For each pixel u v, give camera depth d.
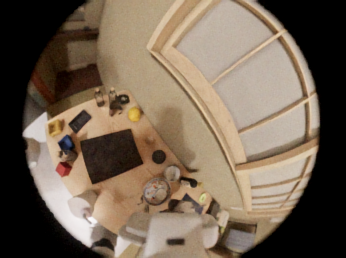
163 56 0.195
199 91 0.190
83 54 0.495
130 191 0.200
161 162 0.318
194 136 0.260
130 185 0.212
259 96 0.107
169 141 0.369
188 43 0.147
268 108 0.099
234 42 0.083
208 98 0.184
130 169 0.236
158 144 0.368
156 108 0.314
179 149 0.350
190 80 0.189
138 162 0.267
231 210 0.357
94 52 0.643
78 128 0.162
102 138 0.217
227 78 0.144
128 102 0.346
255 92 0.111
